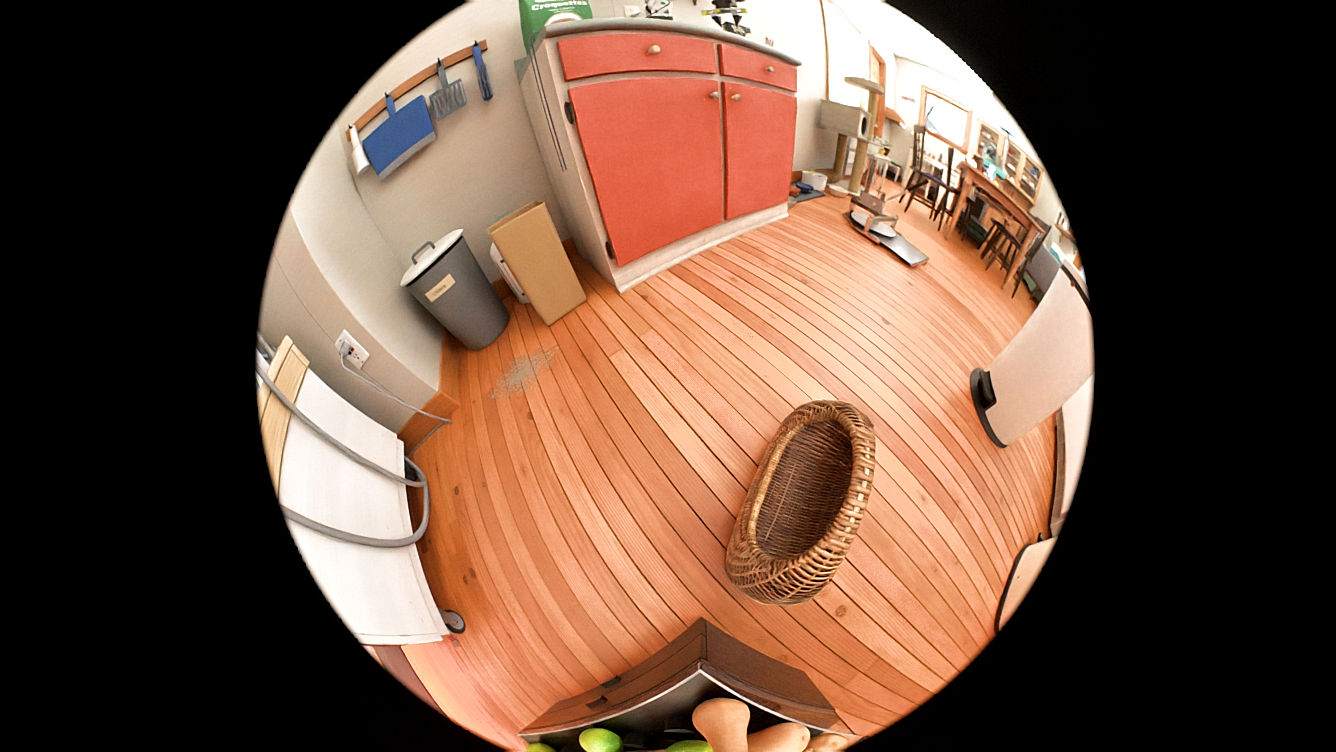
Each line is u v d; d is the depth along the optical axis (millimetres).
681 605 301
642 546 372
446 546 343
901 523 300
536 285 616
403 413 447
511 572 332
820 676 140
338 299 164
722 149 617
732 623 268
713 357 592
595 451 488
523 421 545
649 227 677
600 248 673
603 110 353
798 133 1131
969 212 803
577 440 505
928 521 276
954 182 1170
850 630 197
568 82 262
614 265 717
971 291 656
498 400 590
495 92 305
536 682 152
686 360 596
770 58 344
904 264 776
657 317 693
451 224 552
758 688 105
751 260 817
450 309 548
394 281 425
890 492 346
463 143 381
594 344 662
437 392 515
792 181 1458
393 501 266
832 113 914
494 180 561
